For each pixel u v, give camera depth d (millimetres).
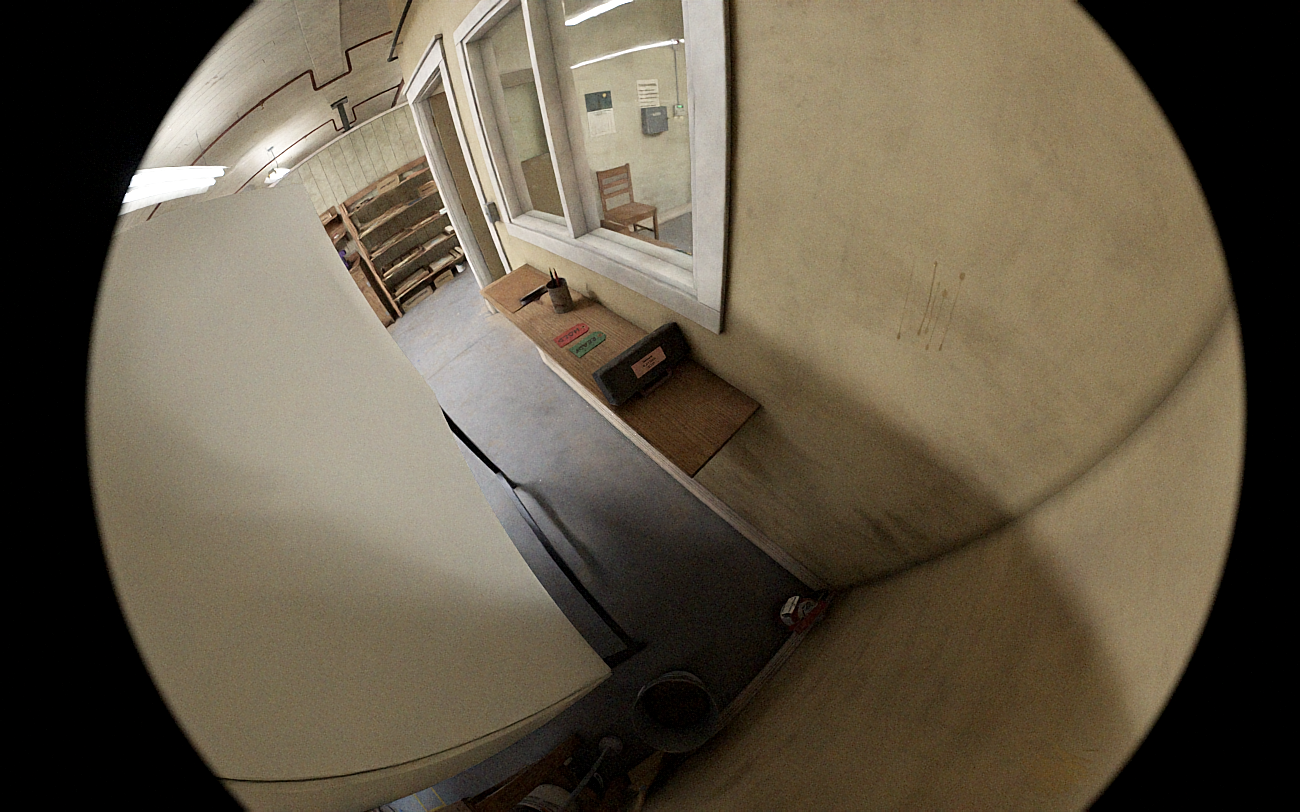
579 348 1000
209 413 71
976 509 460
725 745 732
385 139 1910
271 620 64
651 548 1514
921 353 420
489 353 2446
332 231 2057
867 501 731
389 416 492
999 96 107
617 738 955
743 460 1097
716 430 796
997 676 189
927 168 246
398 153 2148
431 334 2736
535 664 343
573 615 1327
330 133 2385
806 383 668
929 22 94
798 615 995
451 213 1922
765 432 899
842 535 912
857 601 920
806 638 1073
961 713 195
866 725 357
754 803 344
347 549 183
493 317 2751
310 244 369
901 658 450
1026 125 105
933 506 558
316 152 1333
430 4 371
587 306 1135
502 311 1179
